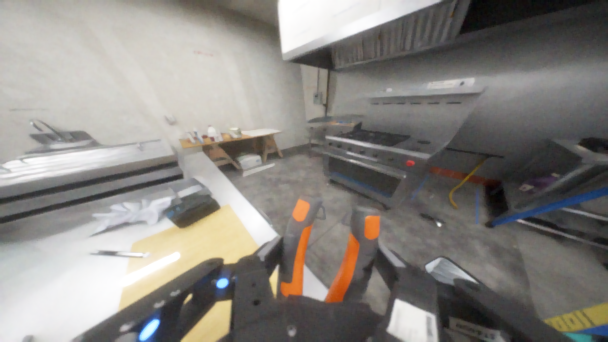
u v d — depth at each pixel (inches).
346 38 46.71
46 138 58.48
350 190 69.91
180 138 87.79
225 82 89.39
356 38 71.77
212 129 71.10
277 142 128.76
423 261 38.26
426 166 42.10
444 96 45.71
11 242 14.25
